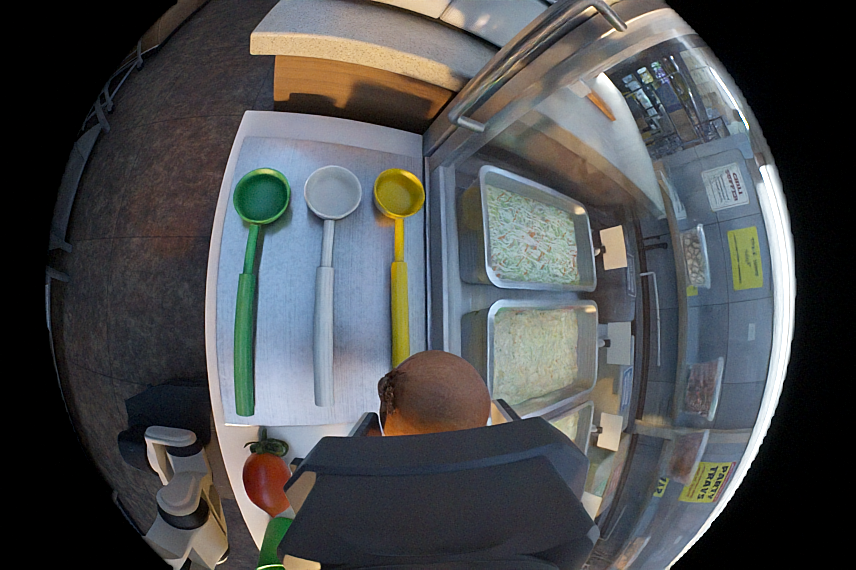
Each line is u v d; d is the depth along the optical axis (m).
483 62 0.264
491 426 0.095
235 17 0.791
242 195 0.232
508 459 0.073
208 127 0.813
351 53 0.206
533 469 0.066
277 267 0.255
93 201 0.483
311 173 0.277
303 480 0.074
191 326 0.766
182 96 0.722
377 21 0.203
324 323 0.248
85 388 0.380
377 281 0.300
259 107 0.926
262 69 0.923
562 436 0.084
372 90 0.279
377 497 0.062
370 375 0.285
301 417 0.247
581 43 0.114
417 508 0.057
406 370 0.151
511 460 0.073
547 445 0.074
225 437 0.209
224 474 0.606
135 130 0.594
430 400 0.132
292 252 0.263
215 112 0.825
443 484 0.067
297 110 0.296
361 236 0.297
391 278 0.290
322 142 0.285
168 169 0.729
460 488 0.064
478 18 0.219
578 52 0.121
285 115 0.269
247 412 0.208
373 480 0.071
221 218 0.233
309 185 0.257
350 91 0.276
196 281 0.791
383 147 0.323
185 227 0.776
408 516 0.054
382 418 0.148
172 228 0.747
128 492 0.345
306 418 0.249
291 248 0.263
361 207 0.300
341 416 0.266
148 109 0.617
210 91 0.800
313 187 0.269
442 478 0.070
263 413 0.230
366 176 0.306
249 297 0.220
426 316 0.329
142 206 0.668
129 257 0.636
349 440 0.094
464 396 0.136
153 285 0.695
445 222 0.314
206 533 0.219
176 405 0.576
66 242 0.347
